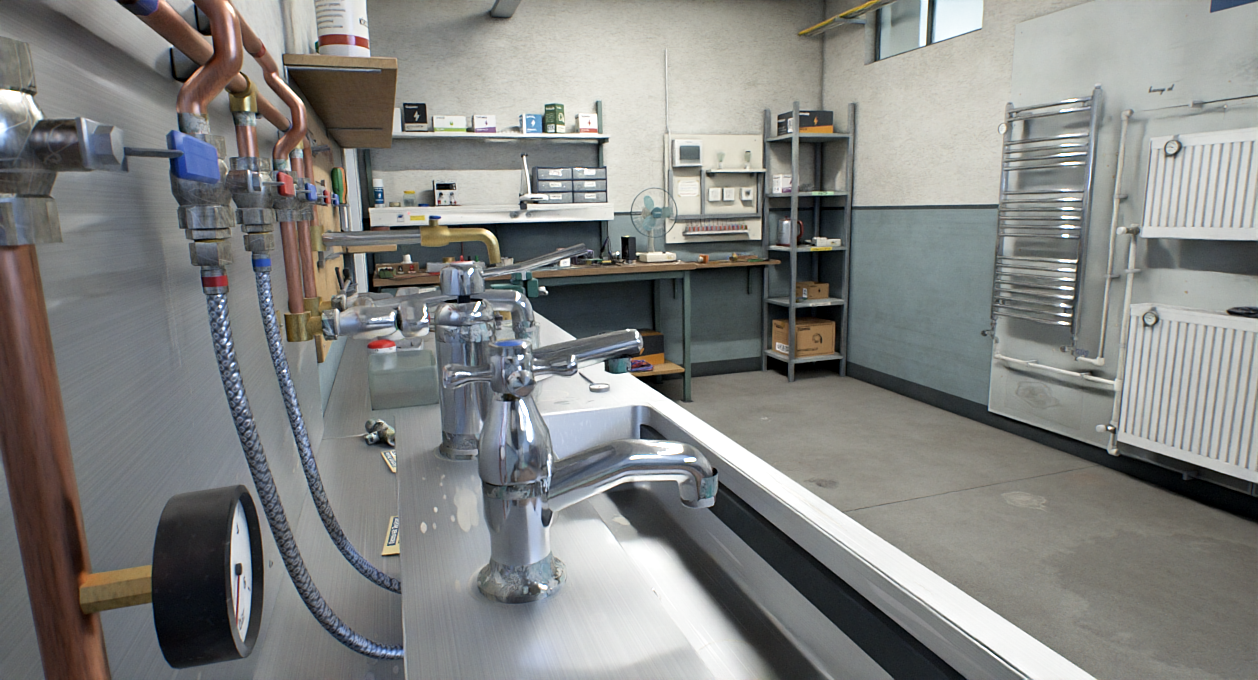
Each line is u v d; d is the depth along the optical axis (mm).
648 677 289
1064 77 3340
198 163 242
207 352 489
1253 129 2519
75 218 299
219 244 410
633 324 5021
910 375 4538
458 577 372
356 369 1617
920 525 2762
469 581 367
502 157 4544
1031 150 3424
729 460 984
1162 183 2832
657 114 4823
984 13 3766
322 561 724
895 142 4496
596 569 377
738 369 5353
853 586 715
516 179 4595
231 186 409
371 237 1035
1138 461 3170
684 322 4491
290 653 573
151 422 369
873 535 752
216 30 394
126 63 377
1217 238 2658
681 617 883
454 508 459
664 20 4731
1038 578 2356
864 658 703
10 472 194
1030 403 3668
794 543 812
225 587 199
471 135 4271
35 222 186
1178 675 1864
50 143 184
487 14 4373
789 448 3667
